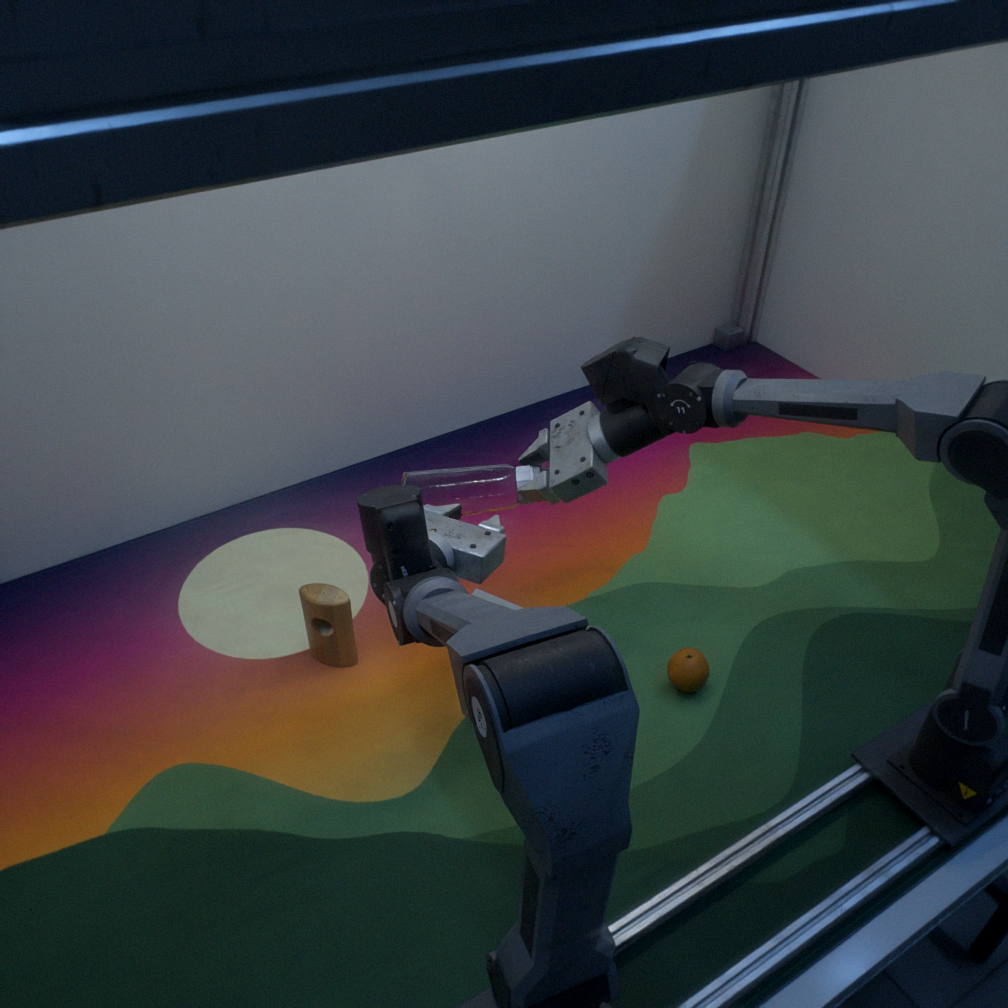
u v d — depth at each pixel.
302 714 1.041
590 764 0.496
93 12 0.143
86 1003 0.795
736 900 0.874
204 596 1.188
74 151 0.152
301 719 1.035
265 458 1.321
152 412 1.186
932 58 1.263
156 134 0.157
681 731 1.027
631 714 0.500
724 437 1.484
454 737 1.018
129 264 1.069
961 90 1.244
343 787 0.967
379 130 0.178
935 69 1.265
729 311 1.706
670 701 1.060
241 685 1.073
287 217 1.142
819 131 1.459
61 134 0.149
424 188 1.223
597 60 0.196
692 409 0.887
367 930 0.848
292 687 1.071
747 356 1.691
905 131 1.333
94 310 1.076
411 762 0.992
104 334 1.097
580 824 0.500
